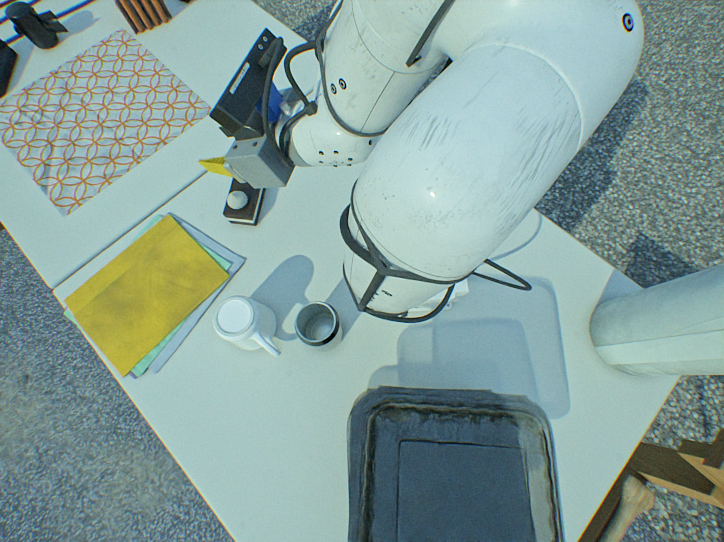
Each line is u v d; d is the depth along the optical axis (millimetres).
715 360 389
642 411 532
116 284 602
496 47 145
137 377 555
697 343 394
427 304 552
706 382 1239
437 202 131
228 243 635
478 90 134
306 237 638
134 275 606
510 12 151
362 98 255
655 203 1490
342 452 516
